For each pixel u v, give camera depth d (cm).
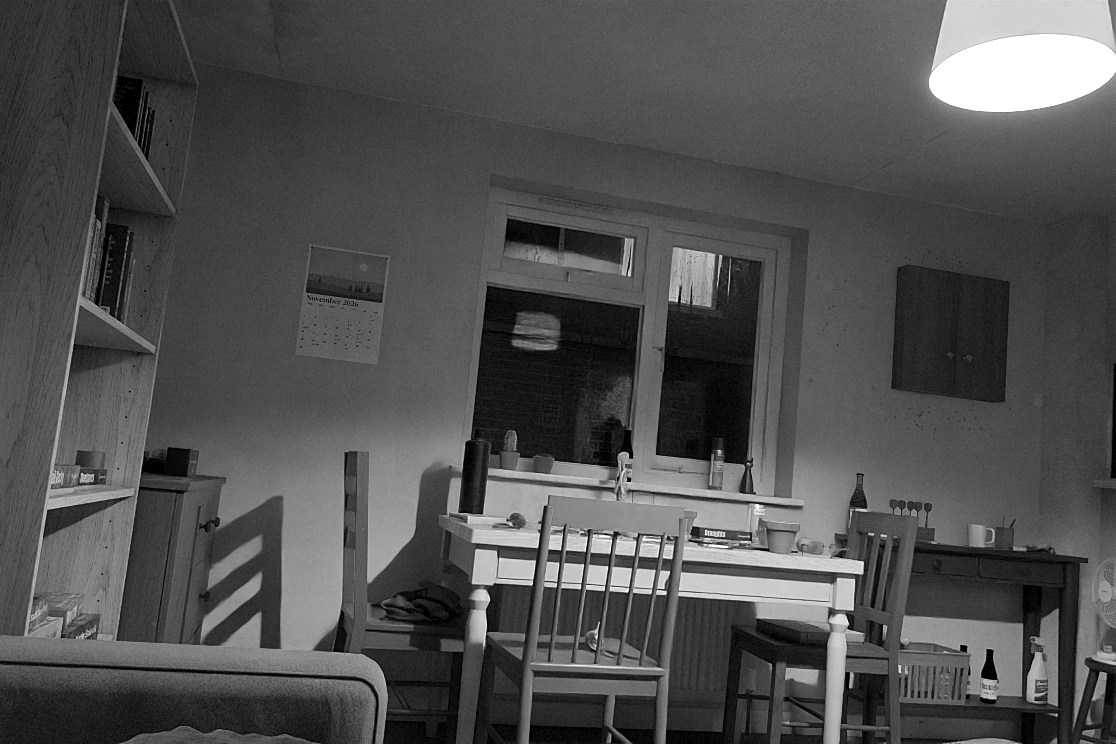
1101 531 396.0
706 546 283.5
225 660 138.0
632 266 396.1
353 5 288.8
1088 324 404.8
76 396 226.3
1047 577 379.5
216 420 331.7
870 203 406.2
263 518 332.7
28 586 150.6
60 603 199.4
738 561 278.8
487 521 291.3
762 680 374.1
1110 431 395.6
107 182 210.1
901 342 397.2
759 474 400.5
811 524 385.5
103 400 227.8
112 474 226.8
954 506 403.1
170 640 253.1
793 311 402.3
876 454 396.0
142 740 117.2
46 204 156.4
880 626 357.7
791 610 379.9
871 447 395.7
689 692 355.7
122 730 130.6
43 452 152.9
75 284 156.4
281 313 340.6
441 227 358.2
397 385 348.6
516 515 293.5
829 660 287.8
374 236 351.5
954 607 398.7
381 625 269.9
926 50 282.2
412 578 343.7
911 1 256.4
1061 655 379.6
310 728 137.0
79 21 160.3
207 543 305.8
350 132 352.8
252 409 335.1
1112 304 404.9
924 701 360.6
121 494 213.2
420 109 360.3
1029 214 418.9
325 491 338.8
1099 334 405.8
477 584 261.3
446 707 341.2
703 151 381.4
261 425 335.3
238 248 338.9
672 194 383.3
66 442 224.9
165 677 133.6
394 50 317.0
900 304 401.3
